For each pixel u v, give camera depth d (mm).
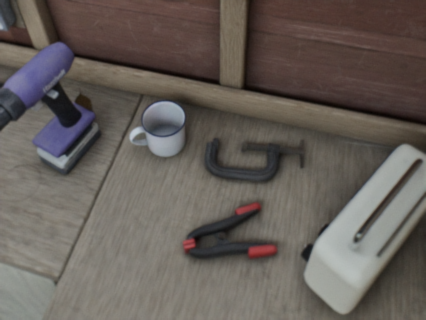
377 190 721
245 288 779
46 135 926
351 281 642
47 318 766
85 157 974
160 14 964
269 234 839
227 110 1027
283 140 974
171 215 875
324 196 883
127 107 1059
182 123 977
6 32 1175
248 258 813
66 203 905
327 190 891
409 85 896
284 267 799
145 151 975
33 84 781
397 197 712
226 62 946
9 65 1167
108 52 1104
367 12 809
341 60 904
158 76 1025
